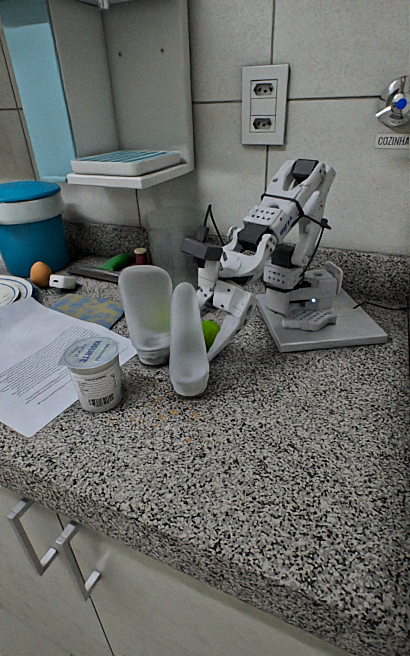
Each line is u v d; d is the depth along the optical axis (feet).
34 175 3.081
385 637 0.891
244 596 1.078
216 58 2.128
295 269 1.755
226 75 2.149
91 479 1.248
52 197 2.586
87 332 1.997
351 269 2.321
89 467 1.290
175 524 1.107
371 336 1.858
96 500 1.181
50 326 2.070
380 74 1.868
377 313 2.152
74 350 1.473
